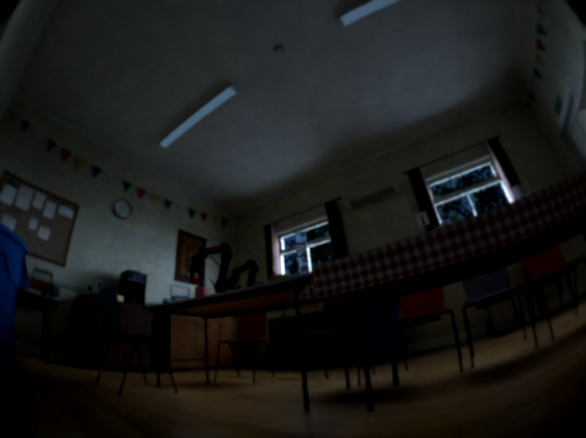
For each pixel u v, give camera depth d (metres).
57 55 2.036
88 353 2.096
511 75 2.852
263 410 1.201
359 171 4.573
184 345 3.178
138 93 2.883
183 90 2.980
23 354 1.467
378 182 4.288
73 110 2.831
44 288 1.970
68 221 2.756
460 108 3.530
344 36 2.550
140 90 2.850
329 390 1.607
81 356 2.010
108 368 2.244
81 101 2.748
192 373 2.960
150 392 1.515
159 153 3.930
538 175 2.788
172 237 4.220
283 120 3.639
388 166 4.280
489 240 0.907
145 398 1.301
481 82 3.048
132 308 2.786
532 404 0.415
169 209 4.350
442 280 1.597
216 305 2.031
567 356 0.574
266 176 4.802
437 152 3.851
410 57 2.783
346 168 4.739
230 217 5.672
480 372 1.096
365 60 2.837
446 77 3.027
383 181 4.241
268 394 1.643
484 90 3.175
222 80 2.941
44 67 2.084
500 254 1.427
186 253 4.338
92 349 2.157
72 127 3.065
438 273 1.571
